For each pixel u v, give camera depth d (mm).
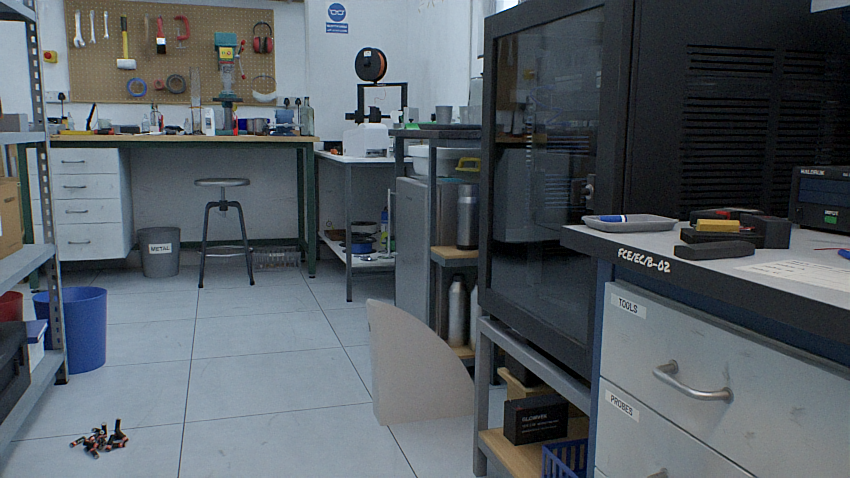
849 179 948
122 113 4208
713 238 861
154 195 4341
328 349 2800
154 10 4152
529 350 1480
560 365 1898
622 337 960
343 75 4562
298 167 4483
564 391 1298
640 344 919
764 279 681
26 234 3614
